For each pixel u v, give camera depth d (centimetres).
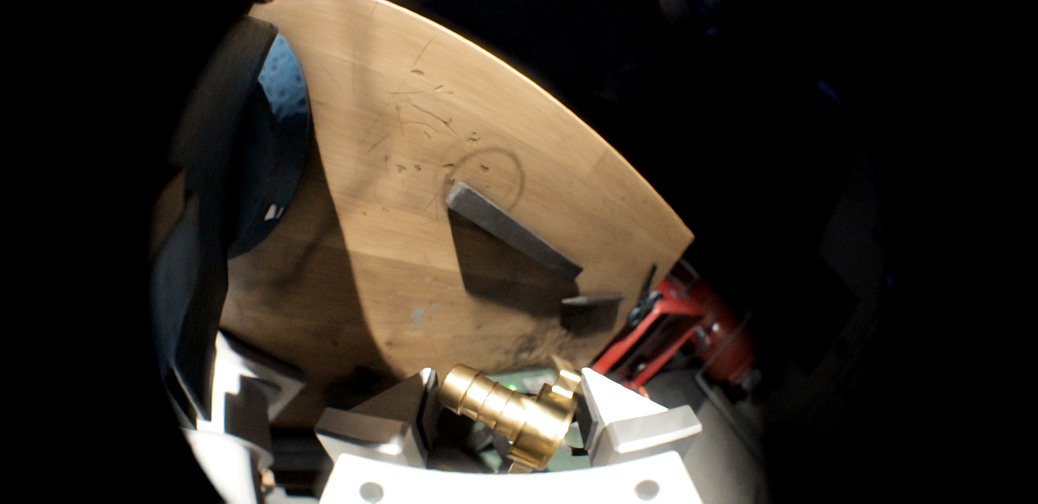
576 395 10.1
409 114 15.9
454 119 17.7
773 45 106.6
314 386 25.8
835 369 129.3
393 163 17.5
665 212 38.5
